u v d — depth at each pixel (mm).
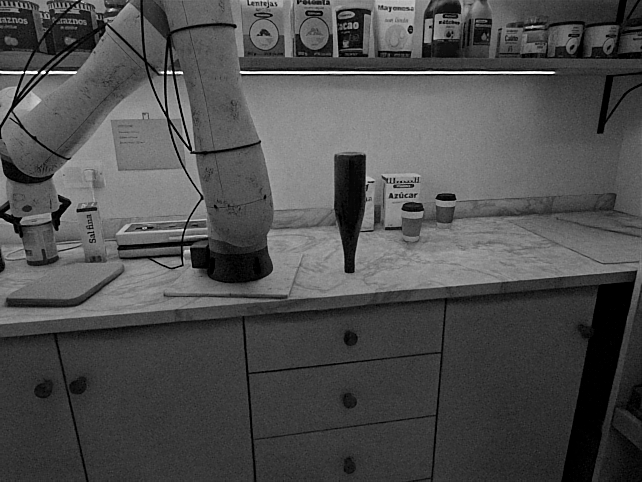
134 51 807
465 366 1060
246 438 1012
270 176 1401
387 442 1088
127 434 955
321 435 1047
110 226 1340
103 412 930
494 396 1104
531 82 1459
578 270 1043
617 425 1102
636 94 1516
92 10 1009
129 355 902
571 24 1175
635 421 1051
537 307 1046
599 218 1430
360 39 1117
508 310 1034
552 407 1150
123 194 1339
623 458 1172
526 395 1122
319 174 1426
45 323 832
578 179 1598
